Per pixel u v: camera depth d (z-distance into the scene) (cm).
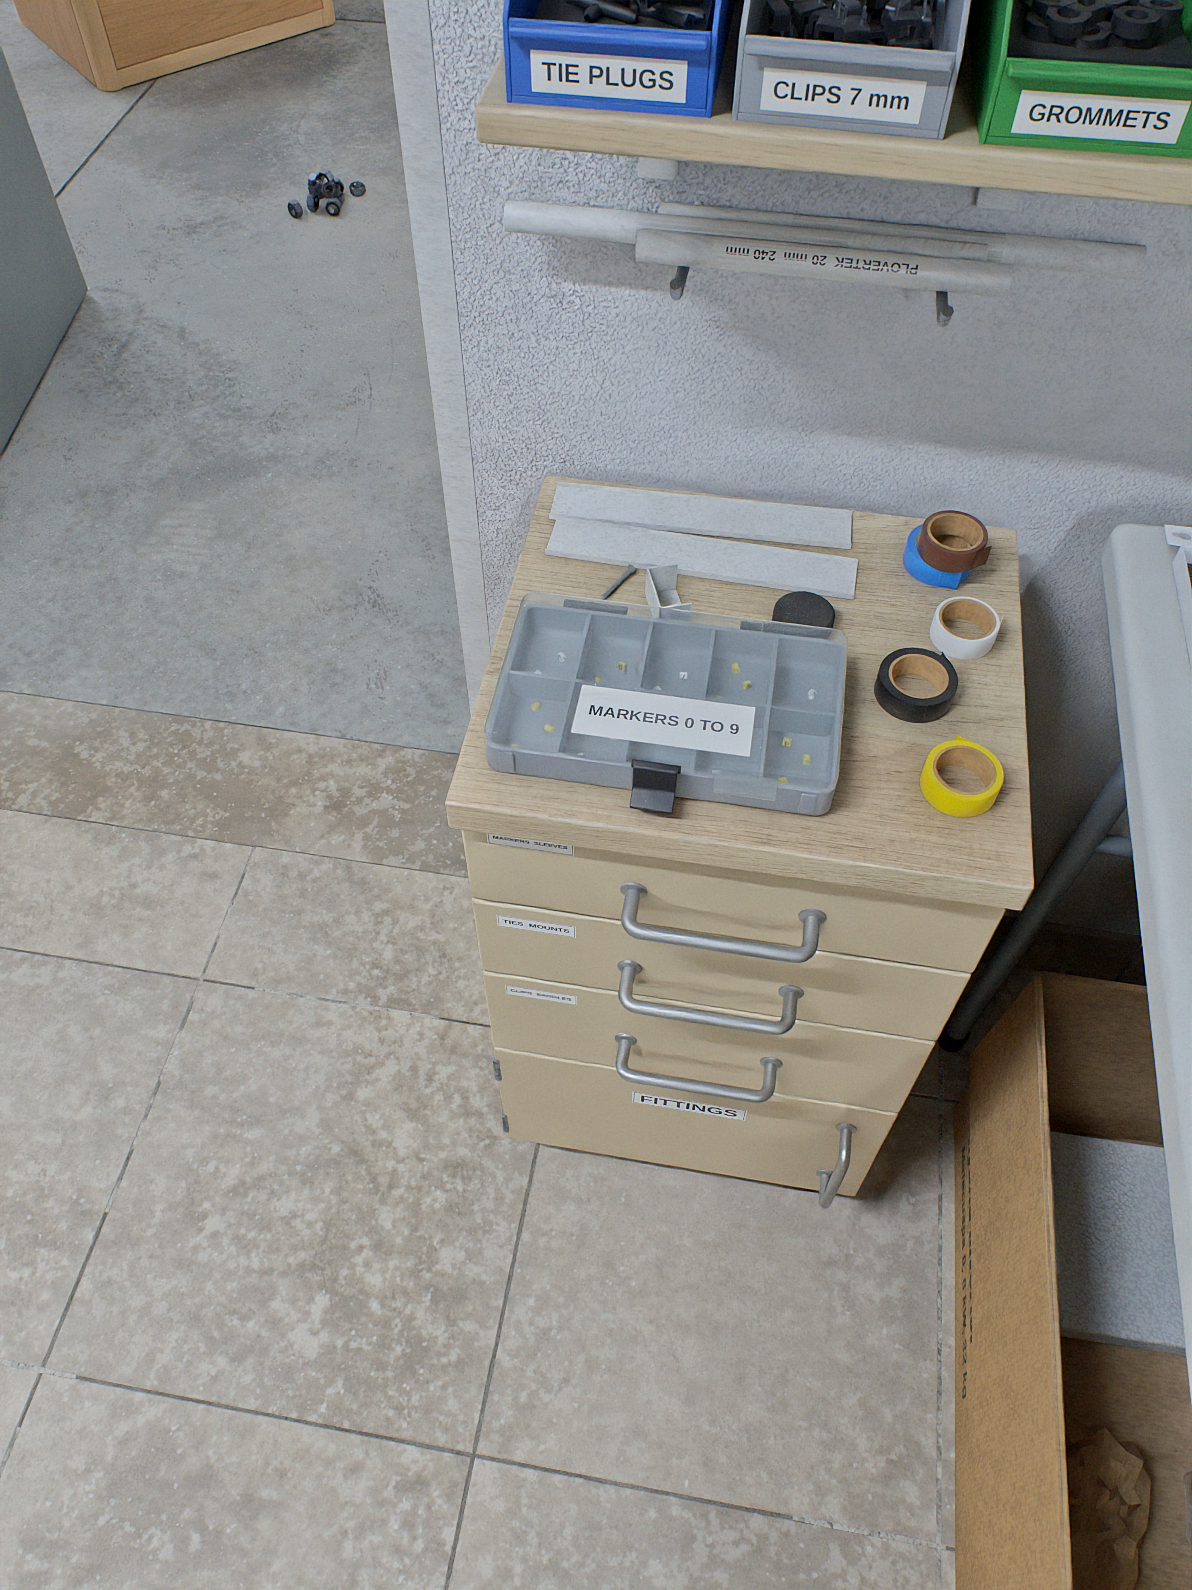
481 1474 118.9
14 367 212.8
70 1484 118.3
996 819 79.9
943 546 89.9
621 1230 132.9
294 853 161.9
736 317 89.8
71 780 169.0
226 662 182.2
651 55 59.6
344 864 160.9
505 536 110.9
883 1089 107.0
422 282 91.9
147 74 293.3
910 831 79.3
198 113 285.1
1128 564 88.8
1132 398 89.6
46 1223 133.1
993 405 91.9
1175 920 71.0
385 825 164.7
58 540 197.9
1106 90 57.4
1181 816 75.2
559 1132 128.5
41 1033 146.4
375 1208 134.2
